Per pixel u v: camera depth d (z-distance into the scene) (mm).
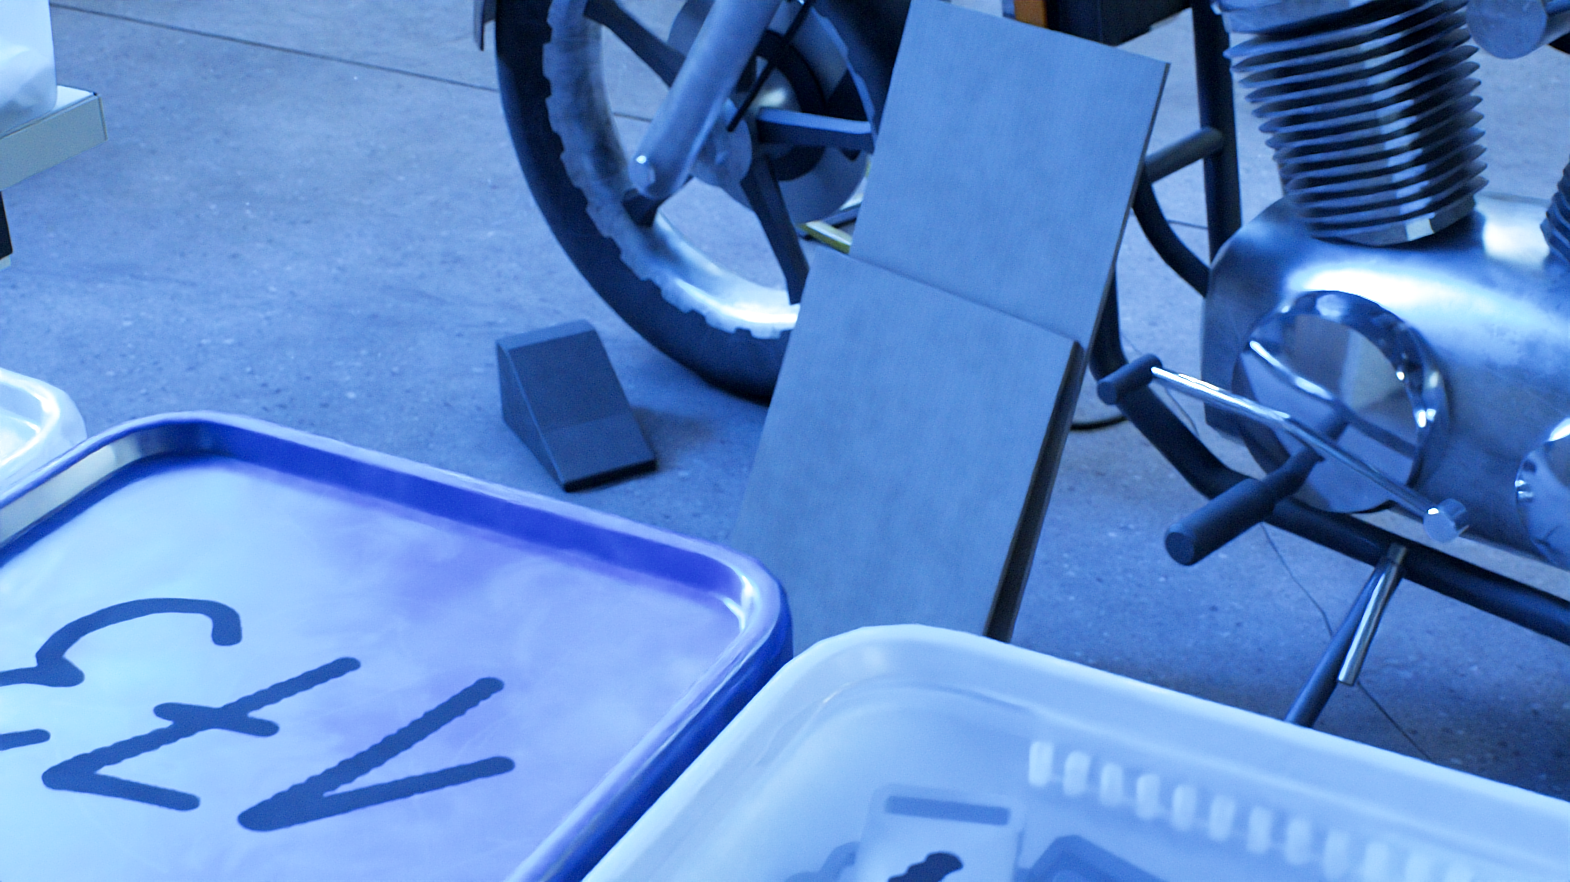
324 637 497
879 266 1893
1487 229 1706
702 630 497
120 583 518
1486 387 1638
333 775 455
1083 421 2312
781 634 486
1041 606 2034
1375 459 1677
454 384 2420
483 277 2652
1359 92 1668
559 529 527
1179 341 2482
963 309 1830
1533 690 1912
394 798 448
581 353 2299
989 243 1822
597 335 2315
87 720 472
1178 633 1994
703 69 2064
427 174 2924
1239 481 1848
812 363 1924
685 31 2311
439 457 2284
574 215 2399
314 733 467
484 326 2540
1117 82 1744
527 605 507
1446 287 1662
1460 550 2105
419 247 2728
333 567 522
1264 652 1966
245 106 3146
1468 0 1603
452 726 468
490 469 2262
